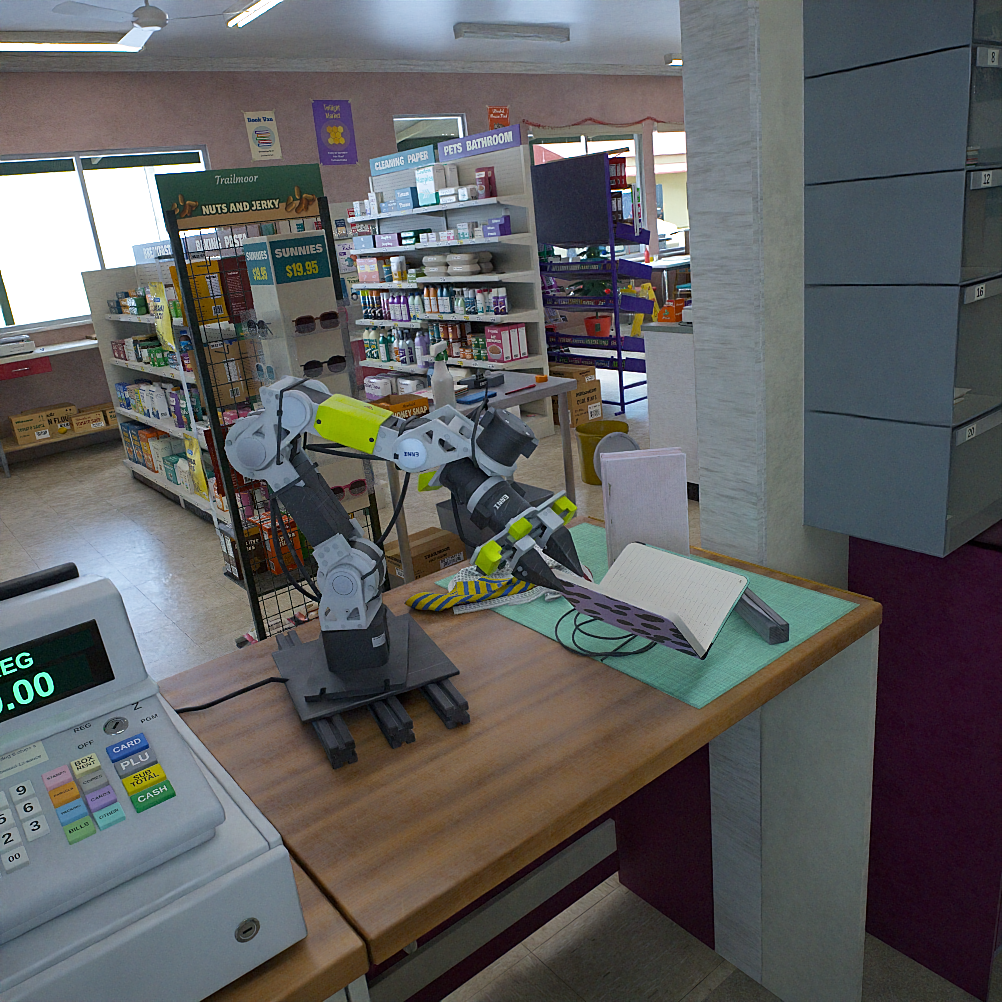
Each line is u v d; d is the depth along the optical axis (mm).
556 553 1019
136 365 5381
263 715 1108
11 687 733
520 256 5733
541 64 9519
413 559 3223
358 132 8400
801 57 1219
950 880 1575
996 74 1205
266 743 1045
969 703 1448
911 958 1698
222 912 666
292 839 872
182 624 3623
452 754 983
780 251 1271
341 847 853
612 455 1343
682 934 1823
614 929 1856
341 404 1021
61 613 761
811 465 1405
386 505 4886
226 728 1087
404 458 997
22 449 7077
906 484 1282
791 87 1217
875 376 1273
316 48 7504
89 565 4452
